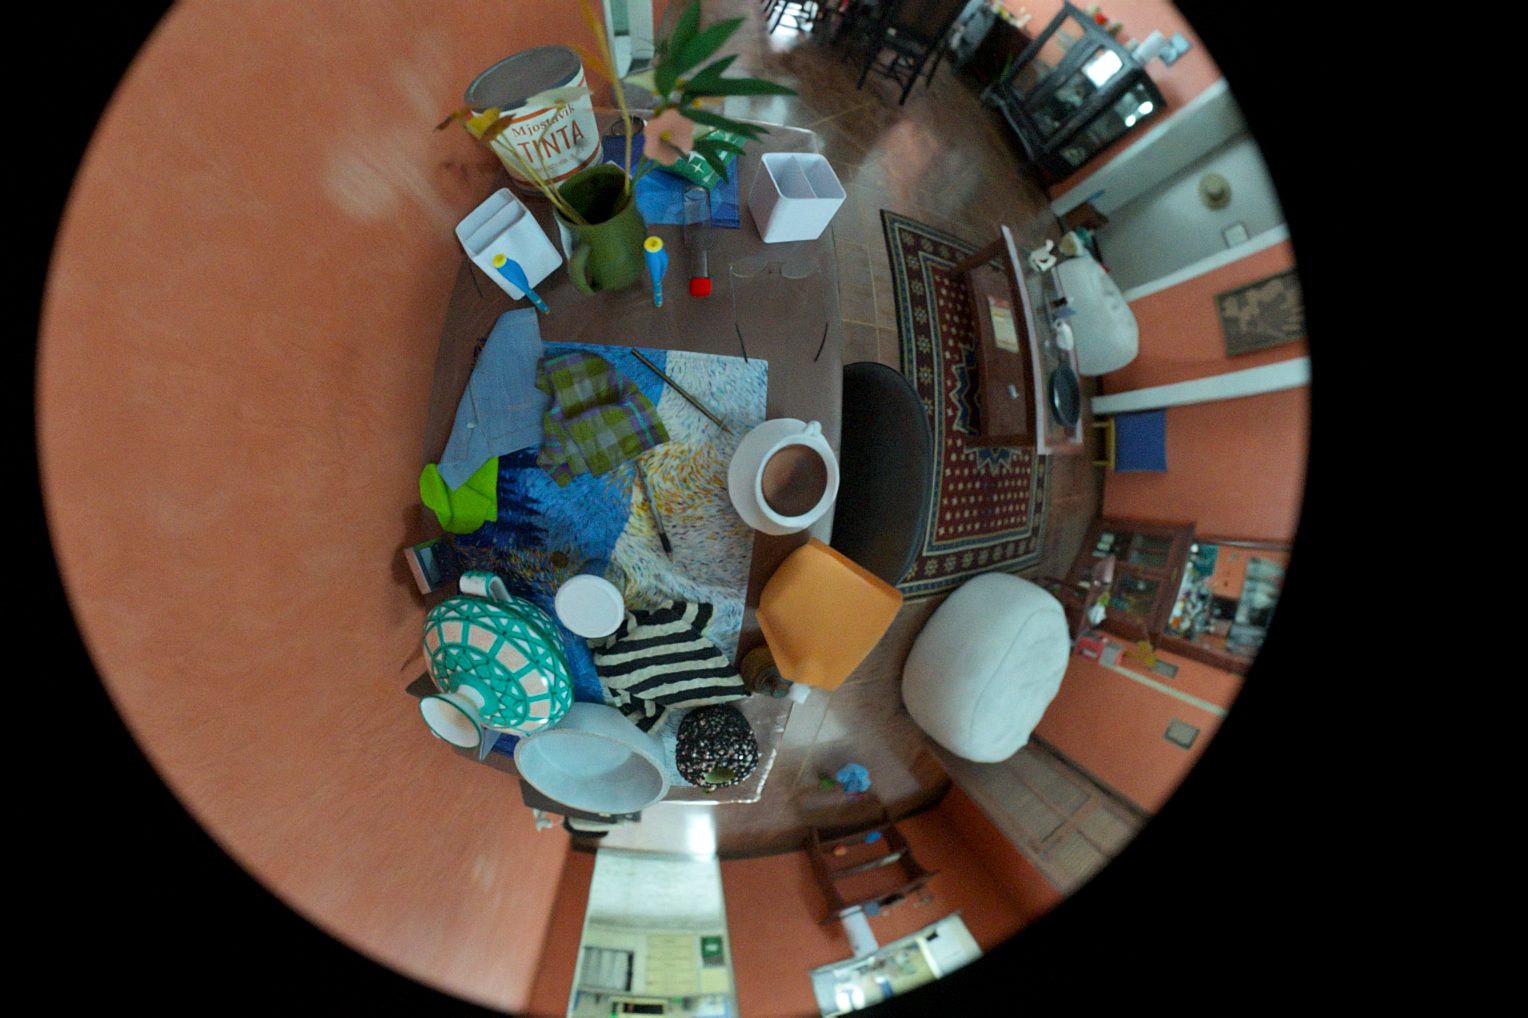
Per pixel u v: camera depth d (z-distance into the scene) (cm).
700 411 40.4
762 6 170.8
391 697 24.7
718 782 24.0
